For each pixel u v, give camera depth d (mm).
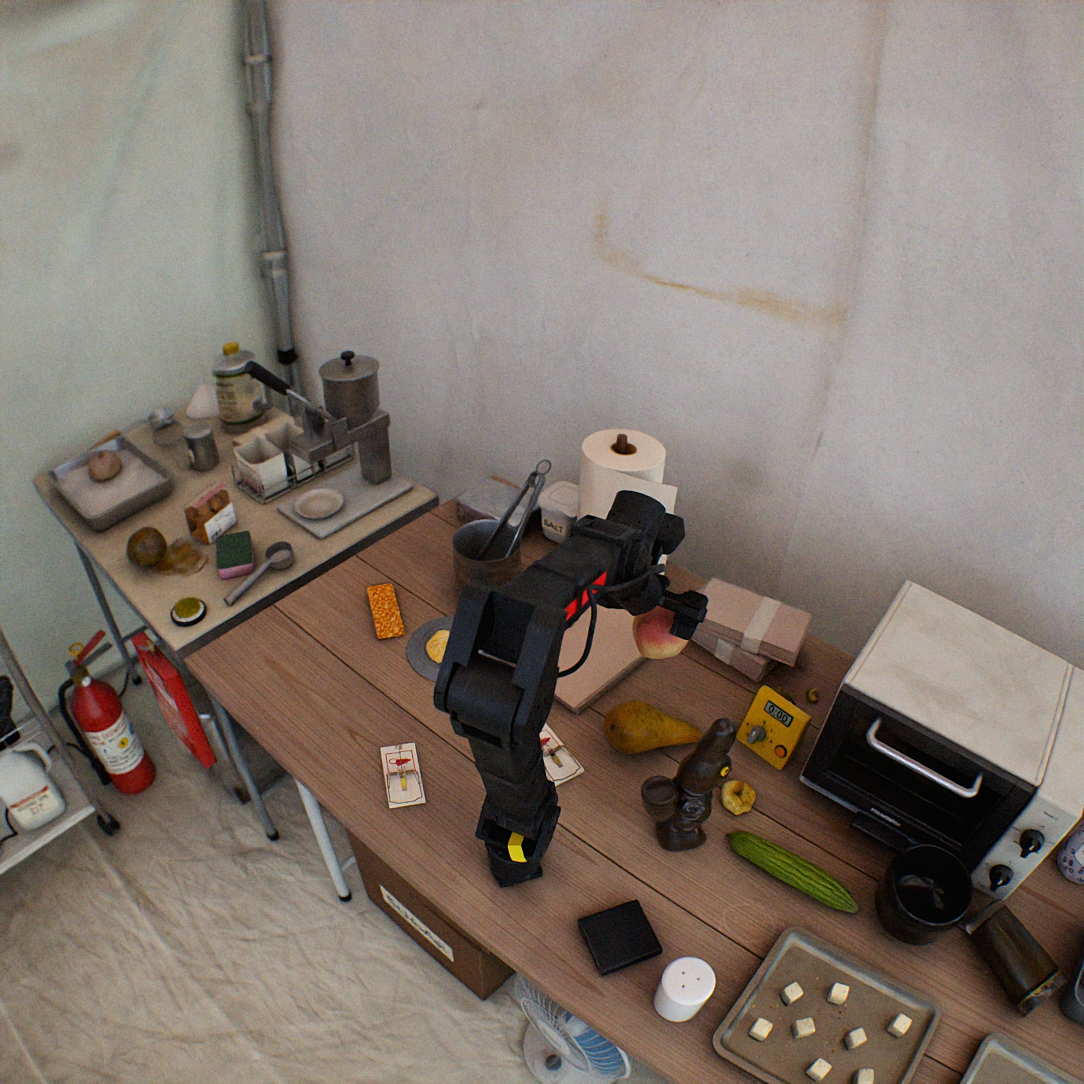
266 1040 1259
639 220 1175
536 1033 1290
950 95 758
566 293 1353
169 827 1652
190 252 1721
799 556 1280
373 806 955
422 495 1520
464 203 1401
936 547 1108
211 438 1575
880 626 901
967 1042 655
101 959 1354
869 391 1067
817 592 1291
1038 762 715
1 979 1261
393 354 1789
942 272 903
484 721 614
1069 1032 632
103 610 1835
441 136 1363
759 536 1326
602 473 1165
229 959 1398
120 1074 1150
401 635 1209
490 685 613
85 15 1244
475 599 618
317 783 980
